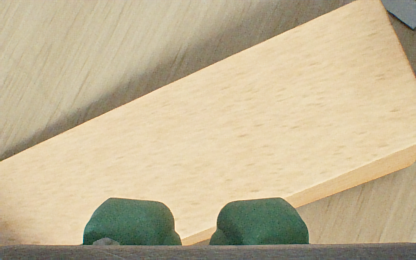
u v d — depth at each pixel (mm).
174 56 262
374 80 215
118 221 137
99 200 234
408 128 209
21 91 262
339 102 216
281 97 222
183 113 231
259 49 227
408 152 217
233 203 145
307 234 139
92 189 235
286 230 138
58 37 267
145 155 232
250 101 225
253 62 227
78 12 269
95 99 259
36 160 243
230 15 265
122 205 142
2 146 257
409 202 242
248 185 220
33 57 265
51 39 267
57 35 267
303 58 222
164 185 228
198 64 260
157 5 267
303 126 218
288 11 264
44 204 239
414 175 245
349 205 244
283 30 262
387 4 261
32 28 268
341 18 221
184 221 224
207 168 225
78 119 258
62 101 260
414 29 259
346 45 219
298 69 222
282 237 137
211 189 223
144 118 234
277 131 221
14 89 262
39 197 240
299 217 140
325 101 218
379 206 243
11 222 242
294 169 217
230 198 221
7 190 245
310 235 242
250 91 225
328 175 214
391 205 243
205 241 243
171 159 229
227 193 222
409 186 244
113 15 267
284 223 138
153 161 231
